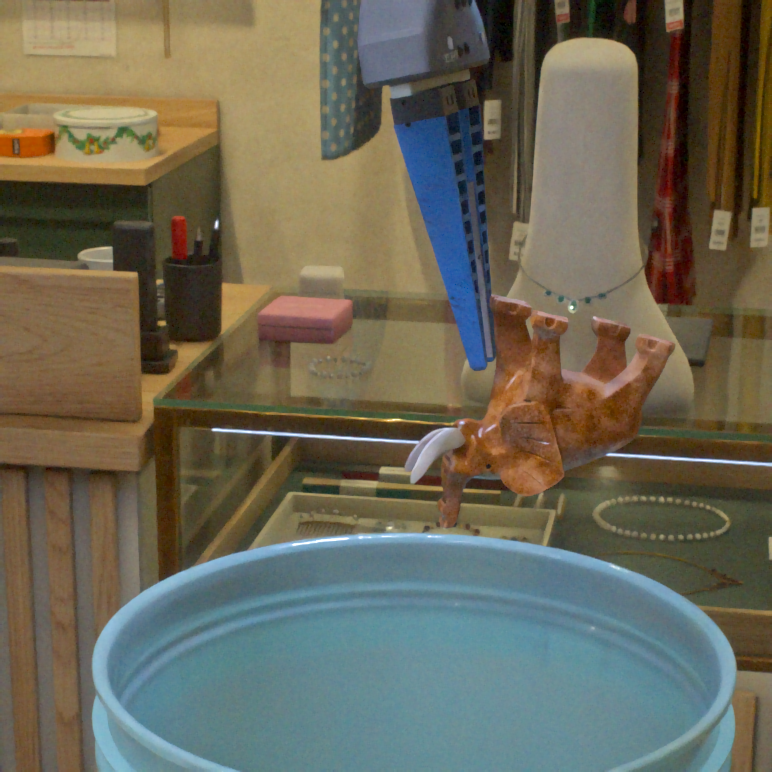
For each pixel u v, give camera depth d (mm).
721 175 3395
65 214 3660
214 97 4066
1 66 4137
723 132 3372
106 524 1977
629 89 1849
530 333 1897
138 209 3629
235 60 4035
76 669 2032
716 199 3411
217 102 4056
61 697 2044
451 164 843
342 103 3513
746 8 3413
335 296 2291
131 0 4042
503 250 4039
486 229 903
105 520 1976
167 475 1962
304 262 4129
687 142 3904
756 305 3969
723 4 3289
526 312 877
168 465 1959
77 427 1944
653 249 3501
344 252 4106
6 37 4117
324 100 3476
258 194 4107
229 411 1930
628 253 1883
